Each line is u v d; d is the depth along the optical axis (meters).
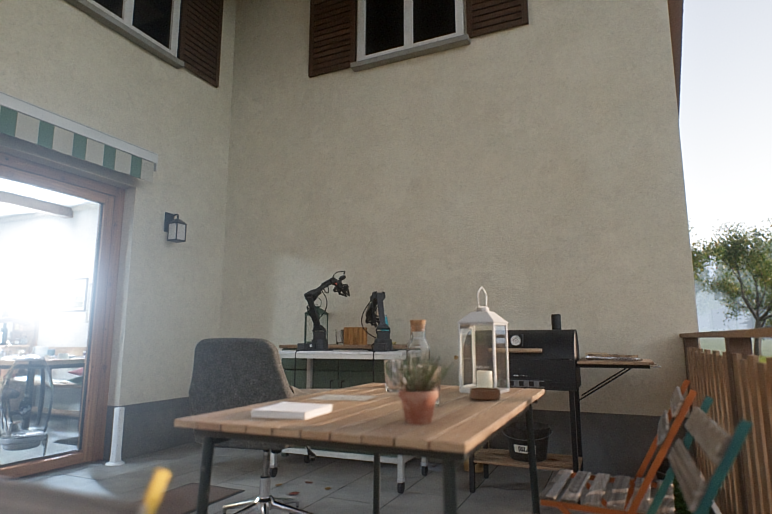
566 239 3.859
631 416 3.514
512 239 4.028
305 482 3.344
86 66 3.966
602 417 3.587
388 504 2.915
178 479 3.445
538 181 4.009
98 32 4.081
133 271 4.234
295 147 5.043
